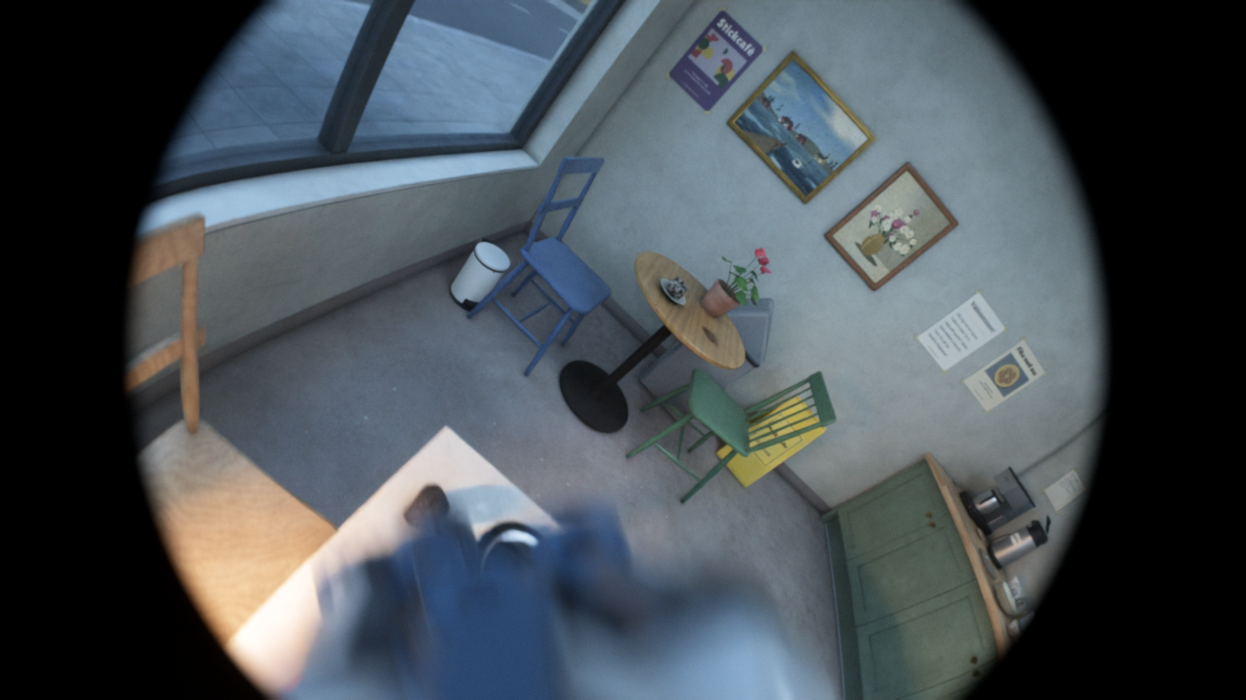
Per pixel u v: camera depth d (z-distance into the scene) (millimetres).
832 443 2870
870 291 2398
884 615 2116
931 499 2423
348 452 1267
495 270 1912
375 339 1585
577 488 1785
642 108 2339
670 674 60
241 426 1095
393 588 97
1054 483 2273
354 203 1175
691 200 2476
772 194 2339
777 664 58
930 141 1997
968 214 2077
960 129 1928
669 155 2406
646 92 2297
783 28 1982
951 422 2564
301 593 432
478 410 1702
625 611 79
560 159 2372
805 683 58
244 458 703
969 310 2267
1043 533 1946
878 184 2159
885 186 2138
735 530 2315
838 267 2397
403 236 1577
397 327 1689
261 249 978
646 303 2828
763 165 2290
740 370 2342
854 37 1906
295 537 687
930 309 2336
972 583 1844
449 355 1779
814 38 1962
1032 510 2301
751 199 2382
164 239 435
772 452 2574
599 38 1853
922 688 1649
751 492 2673
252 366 1212
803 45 1990
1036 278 2082
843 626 2330
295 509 713
